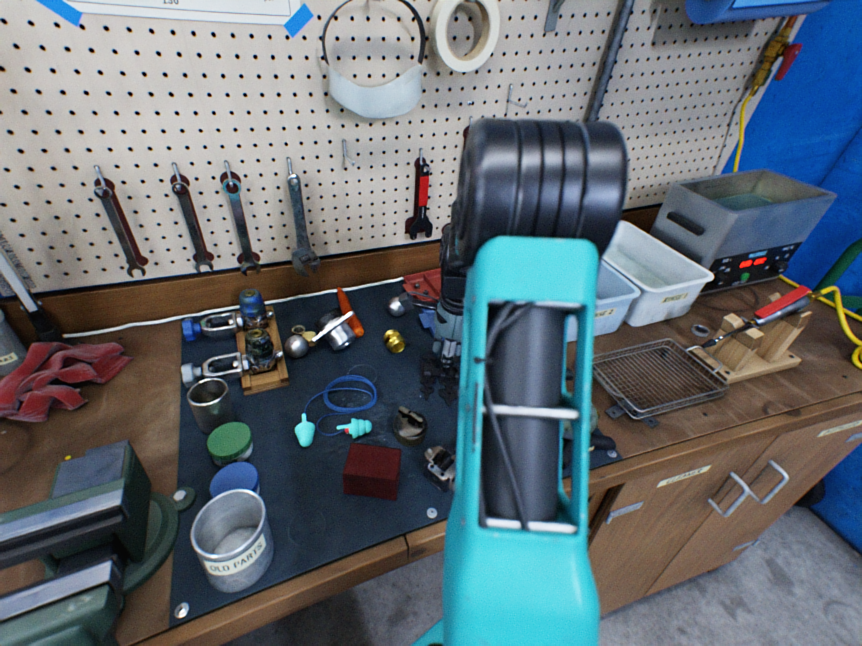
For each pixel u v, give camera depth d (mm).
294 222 871
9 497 662
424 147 915
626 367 908
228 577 549
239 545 610
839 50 1192
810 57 1173
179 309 944
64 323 885
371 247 1011
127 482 564
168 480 682
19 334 872
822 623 1456
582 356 299
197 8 678
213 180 816
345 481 649
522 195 280
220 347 888
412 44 799
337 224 948
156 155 766
